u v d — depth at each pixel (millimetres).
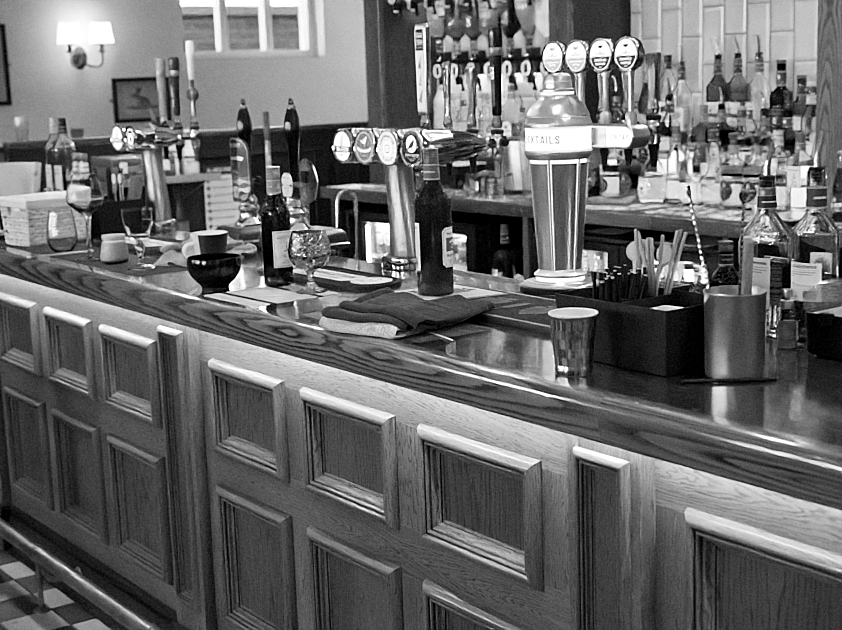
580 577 2129
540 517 2244
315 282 3099
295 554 2949
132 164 5548
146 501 3595
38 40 7551
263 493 3032
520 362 2197
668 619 2037
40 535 4228
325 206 6409
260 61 8389
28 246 3994
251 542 3135
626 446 1915
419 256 2795
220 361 3107
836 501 1630
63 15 7618
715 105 4785
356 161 3356
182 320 3015
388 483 2580
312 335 2567
